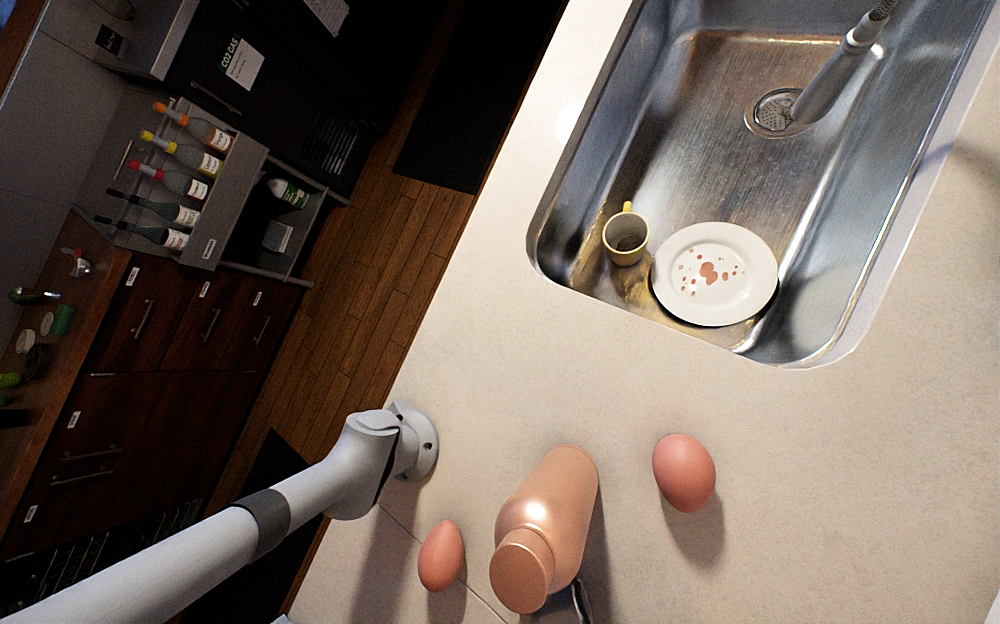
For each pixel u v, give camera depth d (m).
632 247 0.653
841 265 0.414
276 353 1.896
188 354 1.450
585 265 0.689
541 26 1.592
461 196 1.602
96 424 1.277
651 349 0.395
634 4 0.497
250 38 1.220
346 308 1.759
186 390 1.500
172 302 1.330
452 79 1.751
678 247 0.614
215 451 1.732
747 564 0.329
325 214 1.952
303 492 0.292
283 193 1.642
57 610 0.155
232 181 1.277
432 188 1.679
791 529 0.321
